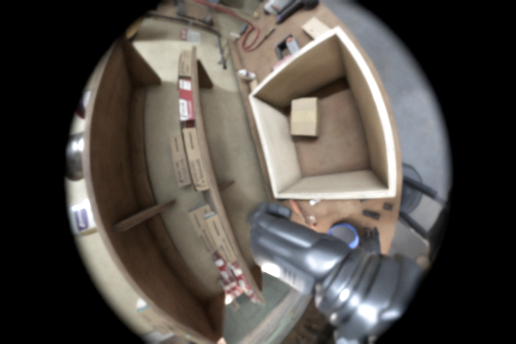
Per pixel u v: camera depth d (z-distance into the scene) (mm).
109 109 92
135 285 75
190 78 266
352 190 216
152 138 307
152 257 196
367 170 303
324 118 395
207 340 112
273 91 362
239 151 617
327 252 55
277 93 380
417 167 359
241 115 649
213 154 507
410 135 367
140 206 251
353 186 234
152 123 302
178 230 356
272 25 328
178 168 321
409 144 395
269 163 400
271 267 86
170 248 302
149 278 127
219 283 386
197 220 349
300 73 267
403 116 374
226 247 317
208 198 348
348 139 345
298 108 394
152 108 293
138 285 80
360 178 263
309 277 53
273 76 275
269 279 1264
